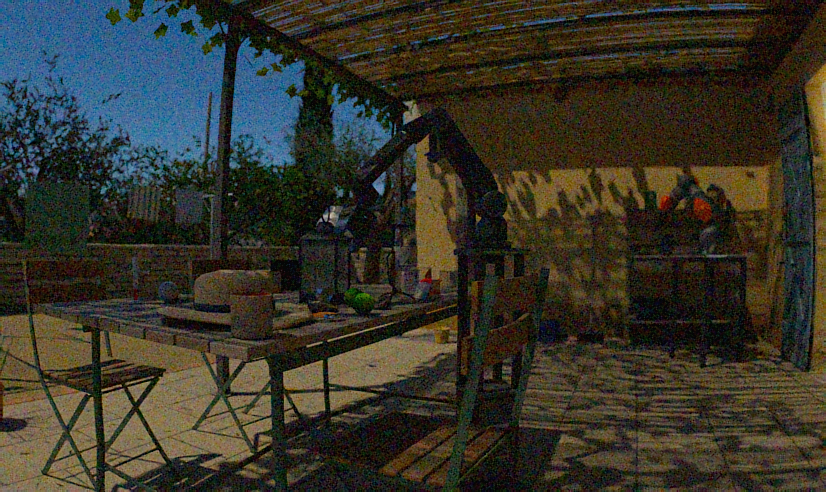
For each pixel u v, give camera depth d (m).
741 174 4.432
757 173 4.356
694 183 3.978
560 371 3.664
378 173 1.540
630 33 3.524
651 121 4.836
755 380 2.921
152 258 7.953
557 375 3.547
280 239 28.648
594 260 5.081
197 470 1.828
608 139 5.029
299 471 1.920
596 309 5.059
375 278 11.017
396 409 2.816
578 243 5.155
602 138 5.056
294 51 3.812
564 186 5.224
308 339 0.968
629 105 4.932
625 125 4.953
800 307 3.086
